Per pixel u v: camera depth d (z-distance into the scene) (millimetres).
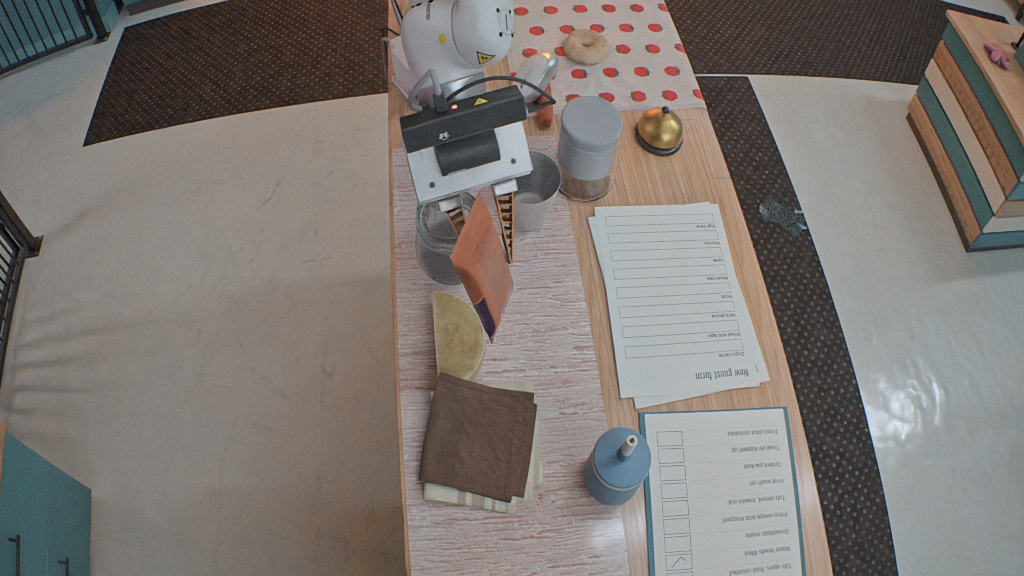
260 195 2245
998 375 1917
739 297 982
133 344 1983
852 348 1980
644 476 768
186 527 1723
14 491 1262
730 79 2512
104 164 2337
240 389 1921
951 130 2137
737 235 1039
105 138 2399
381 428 1873
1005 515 1676
